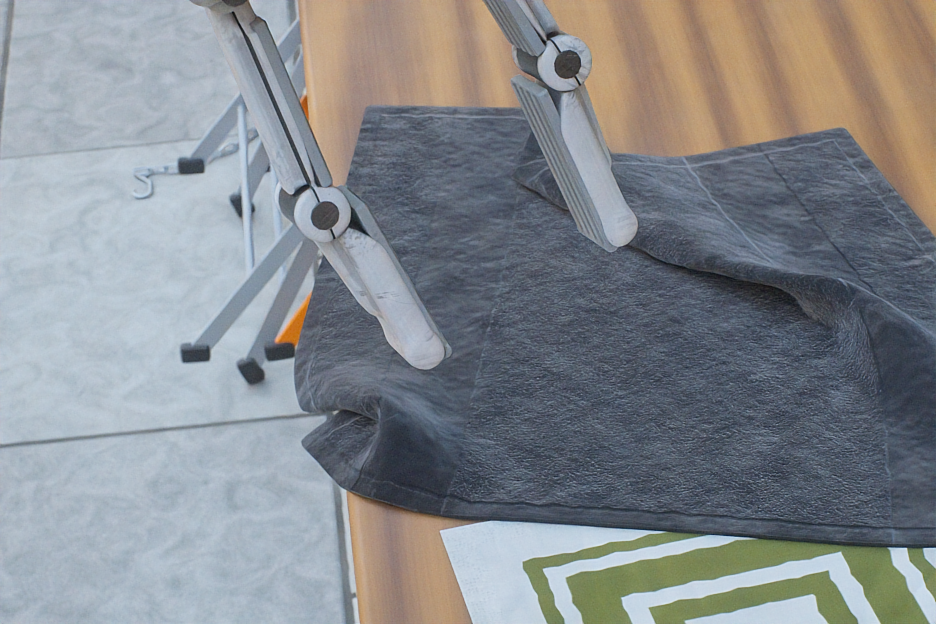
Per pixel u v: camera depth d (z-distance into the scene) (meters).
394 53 1.299
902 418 1.016
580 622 0.932
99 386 2.734
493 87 1.265
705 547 0.963
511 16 0.715
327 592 2.435
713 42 1.291
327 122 1.245
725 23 1.307
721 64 1.272
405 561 0.967
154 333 2.812
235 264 2.918
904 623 0.922
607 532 0.974
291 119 0.700
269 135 0.706
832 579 0.944
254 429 2.656
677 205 1.146
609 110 1.240
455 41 1.306
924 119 1.218
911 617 0.924
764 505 0.979
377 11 1.338
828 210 1.151
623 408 1.036
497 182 1.186
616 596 0.943
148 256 2.942
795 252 1.124
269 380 2.727
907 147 1.197
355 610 2.411
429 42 1.307
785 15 1.311
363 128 1.234
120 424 2.675
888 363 1.031
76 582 2.466
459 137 1.222
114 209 3.031
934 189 1.165
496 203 1.171
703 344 1.070
